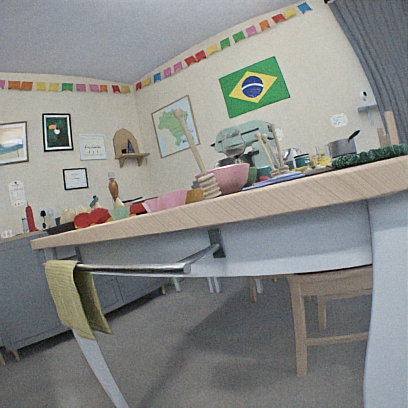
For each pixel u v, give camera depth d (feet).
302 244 0.879
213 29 6.901
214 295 6.647
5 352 4.075
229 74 7.259
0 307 3.706
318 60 5.619
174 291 7.700
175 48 7.732
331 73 5.504
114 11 4.889
